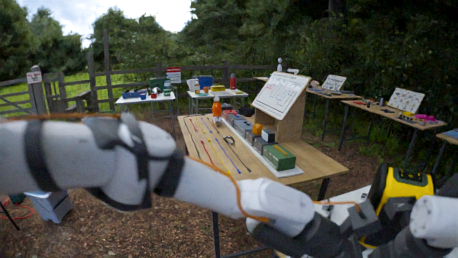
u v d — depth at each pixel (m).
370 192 0.510
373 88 3.511
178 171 0.297
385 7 6.323
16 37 11.709
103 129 0.242
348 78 4.458
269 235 0.317
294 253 0.316
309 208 0.339
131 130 0.254
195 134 1.441
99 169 0.231
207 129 1.539
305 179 0.919
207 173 0.326
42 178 0.169
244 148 1.238
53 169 0.180
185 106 5.185
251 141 1.224
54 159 0.181
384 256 0.308
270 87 1.494
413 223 0.231
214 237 0.995
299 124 1.316
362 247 0.406
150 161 0.257
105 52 4.392
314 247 0.331
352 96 3.084
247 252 1.128
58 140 0.191
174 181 0.295
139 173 0.255
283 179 0.924
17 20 11.287
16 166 0.145
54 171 0.182
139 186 0.268
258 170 1.001
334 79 3.550
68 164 0.195
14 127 0.157
